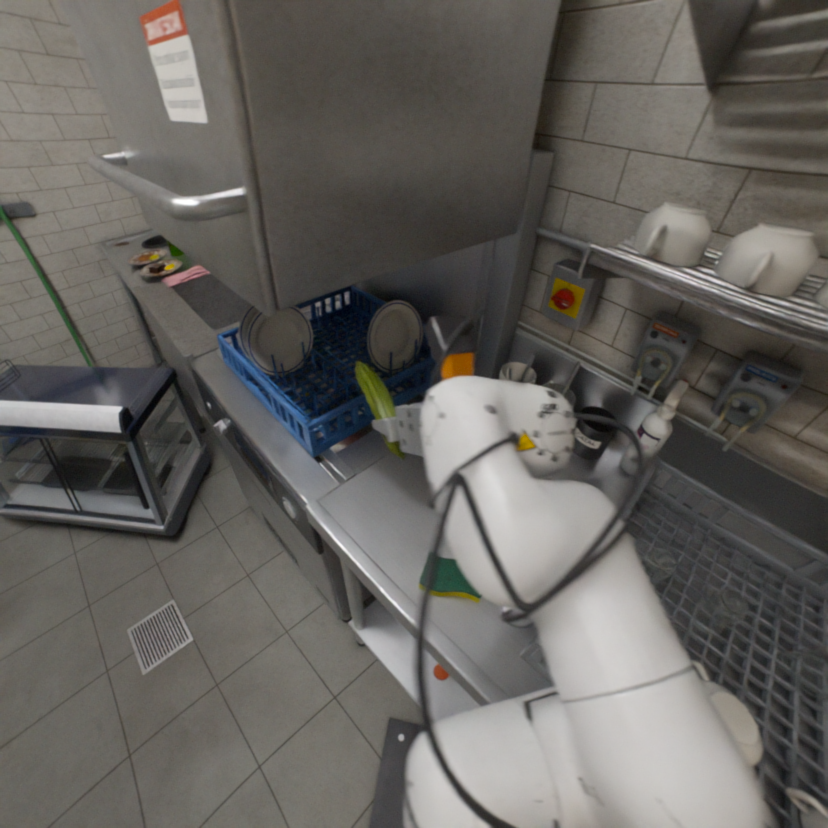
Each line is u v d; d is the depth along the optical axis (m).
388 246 0.581
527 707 0.237
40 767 1.031
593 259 0.514
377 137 0.465
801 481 0.655
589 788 0.190
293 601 1.454
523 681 0.543
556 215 0.812
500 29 0.495
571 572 0.191
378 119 0.451
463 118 0.540
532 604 0.194
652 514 0.757
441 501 0.259
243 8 0.303
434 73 0.465
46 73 1.540
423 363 0.986
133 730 1.095
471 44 0.477
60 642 1.267
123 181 0.508
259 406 1.001
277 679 1.237
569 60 0.643
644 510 0.781
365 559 0.681
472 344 0.386
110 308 2.195
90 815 0.966
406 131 0.488
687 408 0.780
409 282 1.148
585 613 0.200
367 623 1.223
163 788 1.003
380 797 1.000
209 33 0.311
